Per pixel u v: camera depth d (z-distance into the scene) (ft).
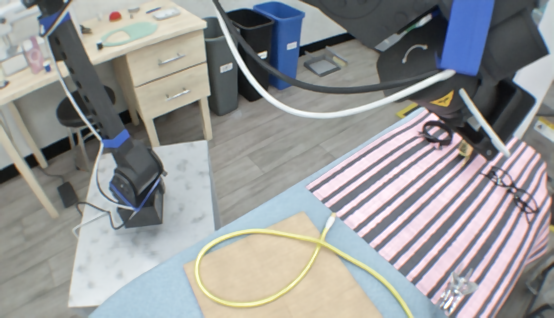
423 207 1.759
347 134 6.674
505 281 1.409
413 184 1.882
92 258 2.059
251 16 6.884
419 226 1.668
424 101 0.699
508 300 4.045
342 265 1.501
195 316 1.323
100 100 1.645
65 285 4.154
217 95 6.615
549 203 1.779
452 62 0.582
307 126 6.827
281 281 1.442
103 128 1.786
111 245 2.145
